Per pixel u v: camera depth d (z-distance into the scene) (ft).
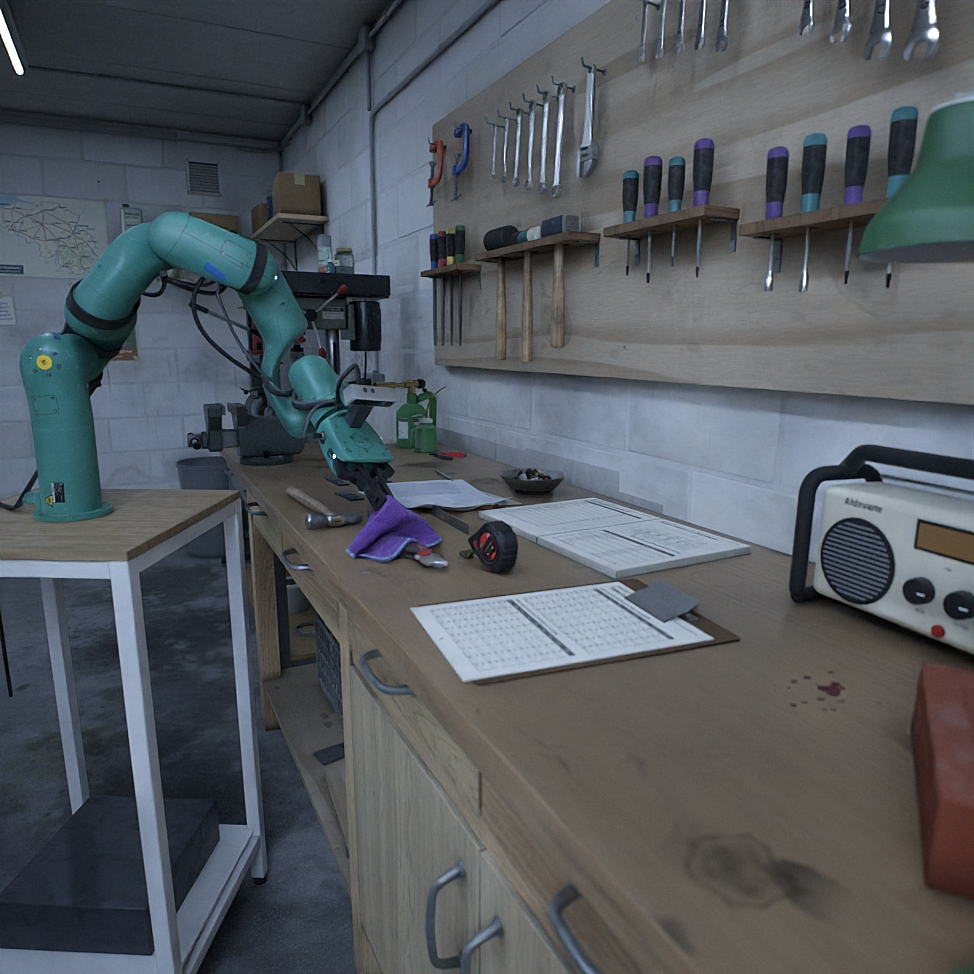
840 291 3.218
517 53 5.784
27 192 12.282
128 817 4.874
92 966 4.064
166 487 14.192
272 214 12.321
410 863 3.275
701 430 4.282
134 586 3.475
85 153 12.556
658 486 4.684
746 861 1.504
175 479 14.238
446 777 2.806
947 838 1.388
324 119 11.045
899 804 1.690
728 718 2.089
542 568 3.491
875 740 1.969
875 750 1.920
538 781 1.784
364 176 9.543
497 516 4.363
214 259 3.725
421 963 3.264
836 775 1.808
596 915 1.843
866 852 1.528
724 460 4.136
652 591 3.035
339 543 3.907
